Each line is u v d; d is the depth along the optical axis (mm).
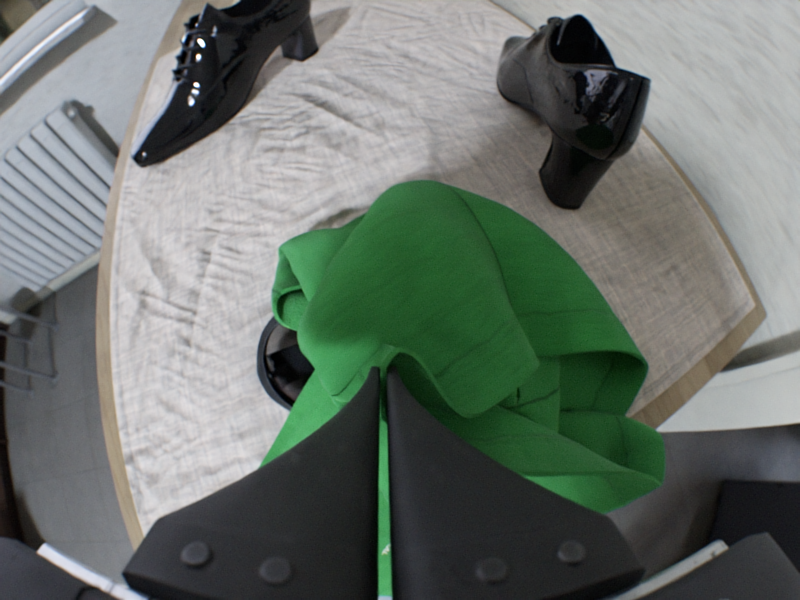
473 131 252
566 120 165
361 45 311
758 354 217
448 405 115
